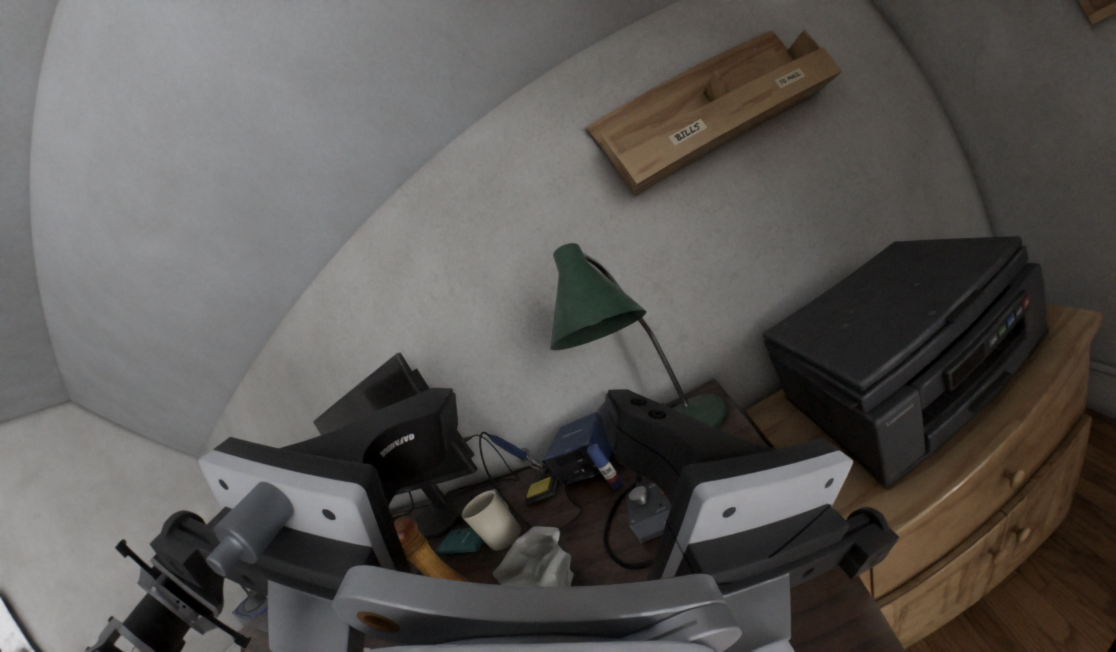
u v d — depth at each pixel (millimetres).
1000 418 177
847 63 478
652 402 108
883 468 261
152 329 756
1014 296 177
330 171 680
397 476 84
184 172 498
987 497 176
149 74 290
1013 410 164
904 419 246
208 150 498
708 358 686
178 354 891
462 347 809
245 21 343
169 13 230
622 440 102
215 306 819
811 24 479
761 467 52
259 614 490
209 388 1095
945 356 233
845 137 524
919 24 323
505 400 808
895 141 485
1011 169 290
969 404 213
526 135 689
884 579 229
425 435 93
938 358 257
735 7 520
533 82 662
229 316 871
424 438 92
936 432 231
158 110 359
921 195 489
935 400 254
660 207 657
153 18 213
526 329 764
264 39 392
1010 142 262
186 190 531
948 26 254
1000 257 196
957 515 193
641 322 575
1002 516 157
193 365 963
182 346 873
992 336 187
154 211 512
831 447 54
